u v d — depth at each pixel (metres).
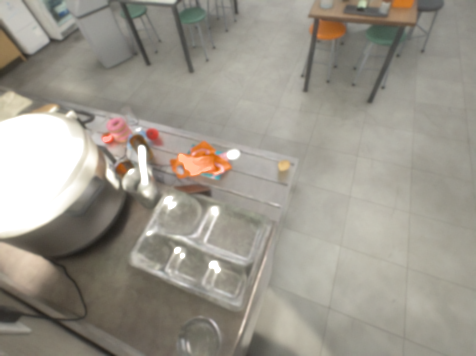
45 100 1.510
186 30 3.515
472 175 1.873
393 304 1.473
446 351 1.332
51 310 0.728
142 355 0.686
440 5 2.345
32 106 1.490
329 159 2.081
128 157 1.192
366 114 2.314
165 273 0.784
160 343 0.718
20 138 0.737
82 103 2.835
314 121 2.331
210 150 1.139
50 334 0.626
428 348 1.347
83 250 0.899
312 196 1.911
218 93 2.692
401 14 1.794
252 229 0.867
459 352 1.325
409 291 1.501
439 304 1.450
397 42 1.900
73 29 3.791
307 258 1.665
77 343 0.651
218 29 3.442
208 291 0.748
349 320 1.452
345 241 1.701
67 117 0.818
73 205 0.740
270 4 3.692
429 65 2.600
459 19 3.000
